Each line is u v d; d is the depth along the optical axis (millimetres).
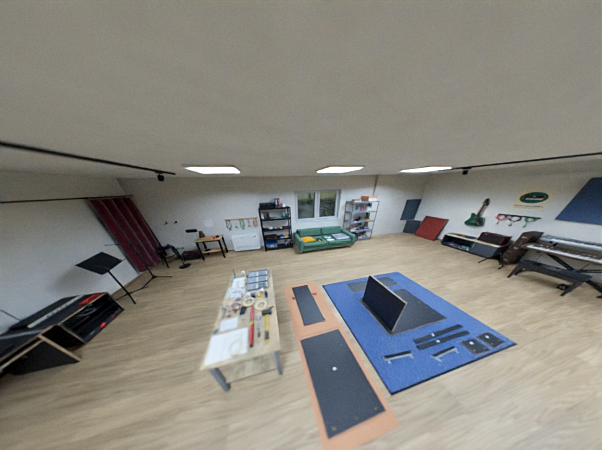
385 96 484
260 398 1211
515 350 1498
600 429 1011
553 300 2104
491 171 3268
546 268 2272
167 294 2474
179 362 1484
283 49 309
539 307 1995
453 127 772
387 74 388
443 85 438
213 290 2538
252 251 4080
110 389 1296
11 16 238
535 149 1384
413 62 352
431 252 3690
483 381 1272
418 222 4918
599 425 1027
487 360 1421
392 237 4828
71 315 1584
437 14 254
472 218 3608
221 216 3635
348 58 336
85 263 1891
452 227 4108
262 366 1298
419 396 1194
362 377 1310
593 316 1841
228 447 985
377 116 622
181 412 1148
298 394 1228
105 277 2397
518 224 3023
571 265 2550
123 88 409
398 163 2016
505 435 998
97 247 2350
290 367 1414
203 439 1020
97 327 1804
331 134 819
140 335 1778
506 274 2725
